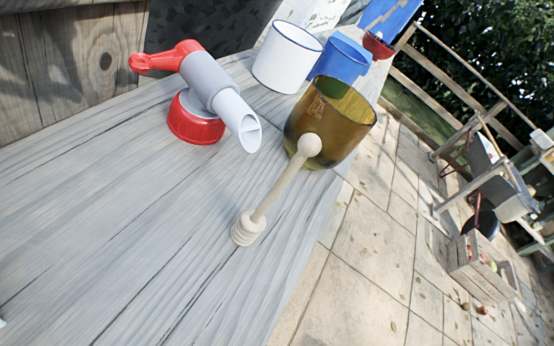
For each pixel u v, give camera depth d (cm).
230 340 15.3
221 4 43.2
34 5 12.8
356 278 131.0
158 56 21.4
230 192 22.8
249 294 17.9
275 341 94.4
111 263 15.0
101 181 17.9
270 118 32.4
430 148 305.5
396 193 200.5
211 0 41.5
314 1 75.5
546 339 174.4
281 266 20.4
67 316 12.1
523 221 233.3
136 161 20.4
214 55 54.4
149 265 16.1
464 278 160.5
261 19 54.9
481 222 190.0
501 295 151.9
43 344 10.8
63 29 17.4
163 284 15.7
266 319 17.2
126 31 23.0
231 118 20.3
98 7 18.7
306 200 26.3
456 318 143.6
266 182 25.4
